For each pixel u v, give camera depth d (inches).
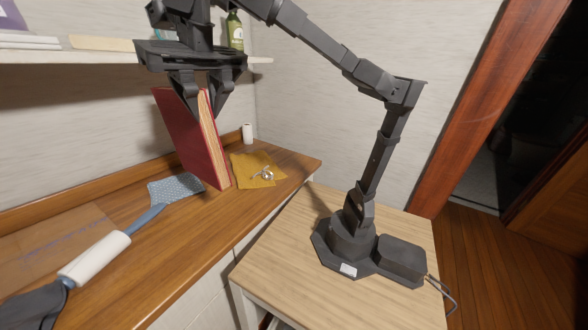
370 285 17.94
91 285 15.12
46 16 16.92
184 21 10.09
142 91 24.46
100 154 22.94
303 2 28.57
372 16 24.95
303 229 23.22
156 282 15.58
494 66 20.63
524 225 64.93
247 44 35.67
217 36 30.42
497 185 93.66
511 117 140.31
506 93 21.00
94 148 22.32
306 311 15.83
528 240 64.82
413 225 24.81
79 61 14.17
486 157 121.70
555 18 17.41
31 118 17.95
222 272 21.71
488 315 44.62
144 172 27.11
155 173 28.42
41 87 17.87
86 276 14.69
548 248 62.38
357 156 34.57
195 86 10.74
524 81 138.12
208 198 24.64
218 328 24.95
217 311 23.43
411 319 15.76
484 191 88.54
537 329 42.76
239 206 23.70
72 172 21.40
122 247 17.11
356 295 17.11
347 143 34.53
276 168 31.89
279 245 21.11
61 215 20.77
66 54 13.57
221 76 11.93
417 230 24.11
